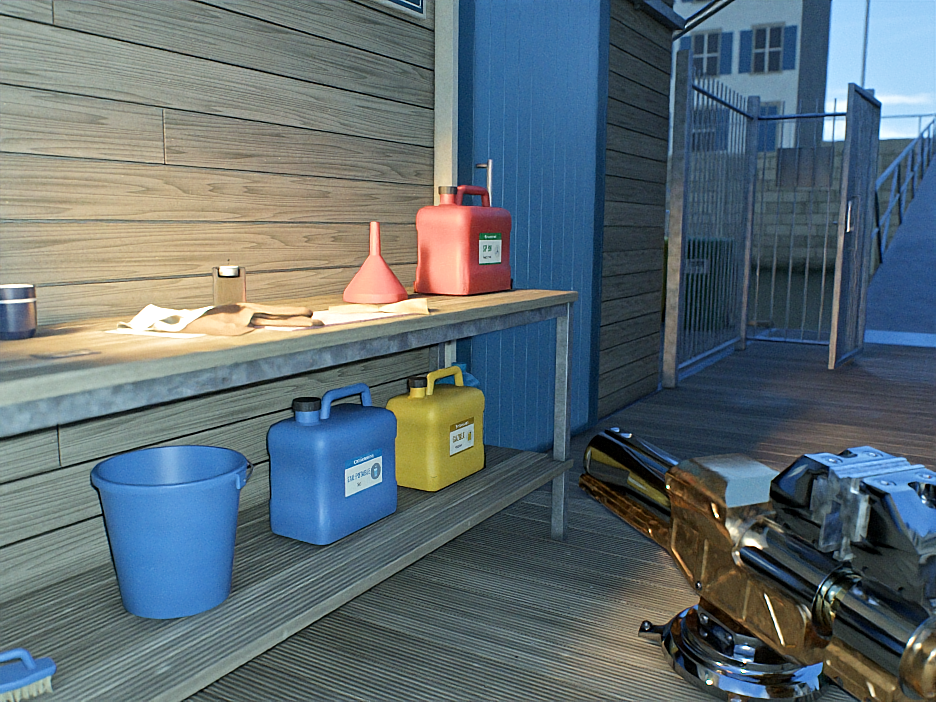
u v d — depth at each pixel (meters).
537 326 3.416
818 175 6.321
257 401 2.160
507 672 1.834
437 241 2.307
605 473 2.234
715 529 1.787
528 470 2.464
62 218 1.647
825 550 1.514
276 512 1.906
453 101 2.714
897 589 1.405
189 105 1.890
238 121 2.022
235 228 2.044
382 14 2.468
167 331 1.477
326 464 1.836
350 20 2.346
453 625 2.049
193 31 1.882
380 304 2.054
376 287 2.071
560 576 2.345
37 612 1.528
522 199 3.205
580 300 3.780
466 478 2.384
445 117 2.727
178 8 1.841
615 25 4.035
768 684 1.695
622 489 2.159
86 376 1.110
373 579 1.725
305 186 2.248
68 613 1.527
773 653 1.756
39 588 1.630
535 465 2.516
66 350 1.273
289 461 1.868
